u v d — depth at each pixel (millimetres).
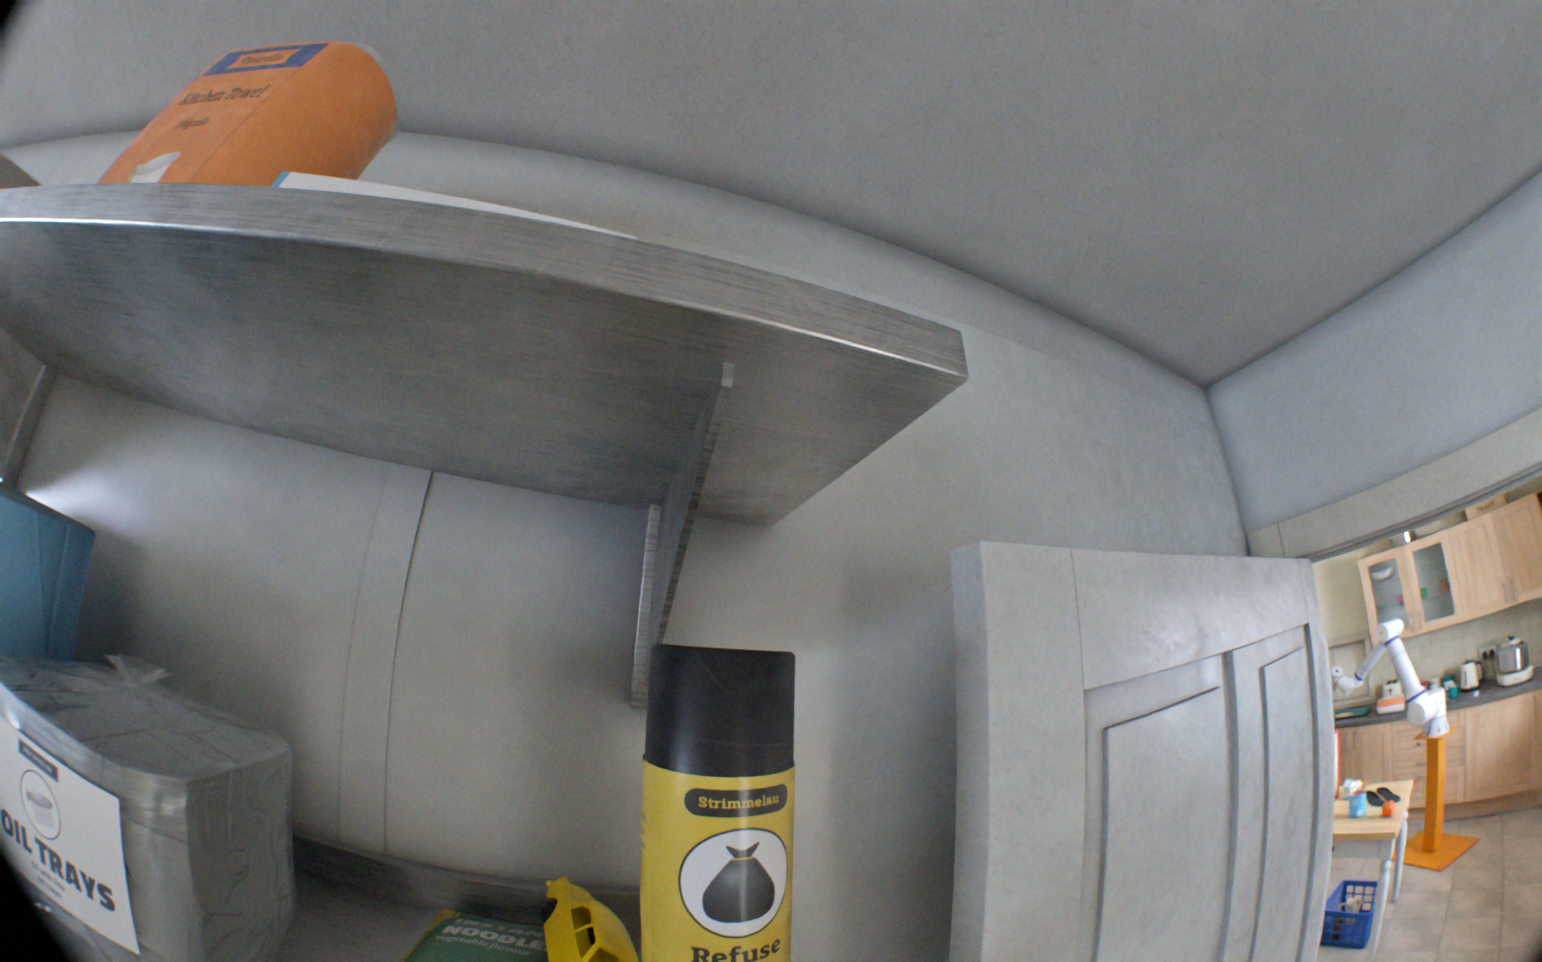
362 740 217
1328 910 901
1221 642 390
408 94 359
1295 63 272
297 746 192
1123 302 669
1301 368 665
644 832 151
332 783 194
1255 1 236
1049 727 277
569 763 272
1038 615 308
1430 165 281
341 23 259
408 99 365
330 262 117
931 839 335
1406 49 185
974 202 535
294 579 234
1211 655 376
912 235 592
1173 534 624
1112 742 296
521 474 304
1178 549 617
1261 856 319
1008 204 532
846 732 352
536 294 144
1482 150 210
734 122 451
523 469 294
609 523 350
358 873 169
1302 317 624
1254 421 758
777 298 167
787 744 174
